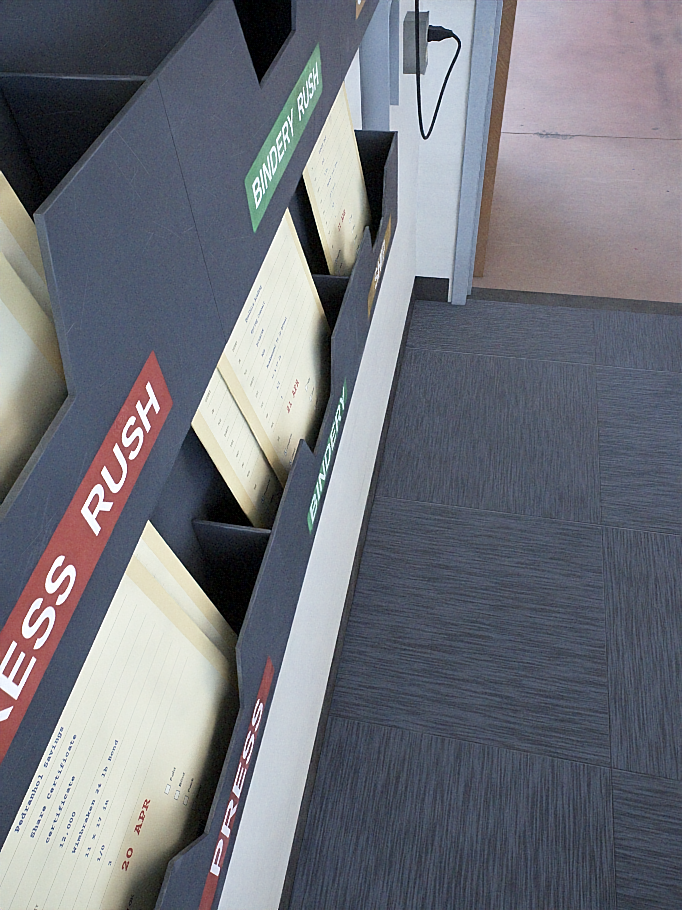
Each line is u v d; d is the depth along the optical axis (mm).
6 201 267
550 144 3009
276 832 1115
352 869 1330
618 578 1684
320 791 1420
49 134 311
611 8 3924
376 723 1500
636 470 1885
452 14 1684
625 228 2589
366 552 1771
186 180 321
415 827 1369
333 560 1352
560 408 2042
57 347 286
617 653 1567
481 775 1422
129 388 291
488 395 2092
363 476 1639
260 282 621
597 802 1378
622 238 2551
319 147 793
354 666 1583
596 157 2920
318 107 537
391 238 1046
